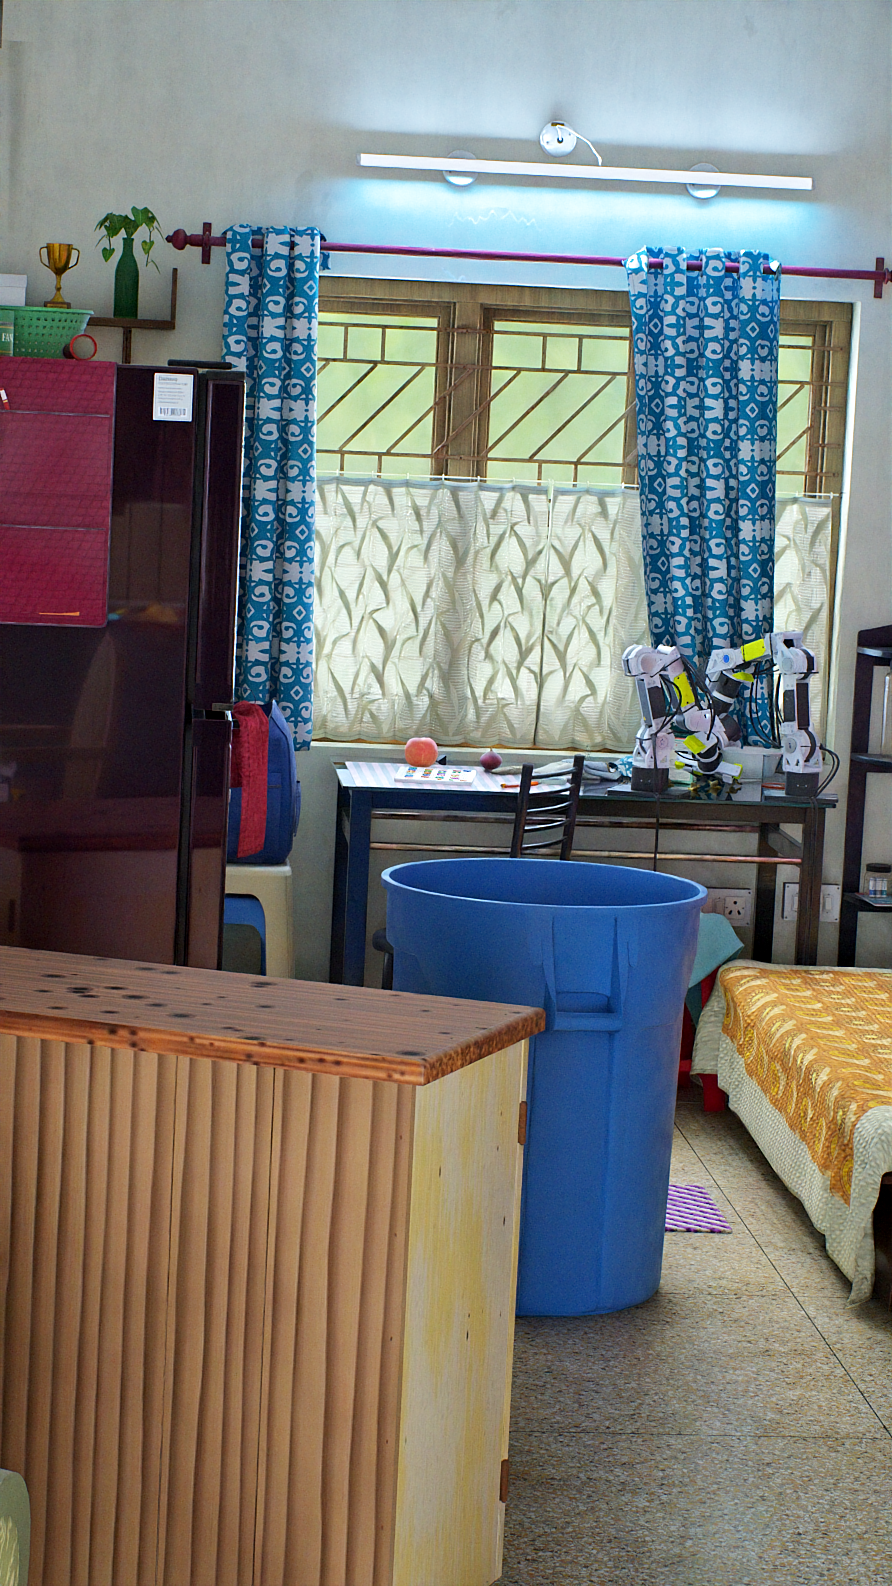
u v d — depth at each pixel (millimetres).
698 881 9059
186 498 5648
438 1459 4584
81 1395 4585
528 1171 6354
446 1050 4448
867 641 8984
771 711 8993
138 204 8726
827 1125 6934
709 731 8360
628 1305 6485
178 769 5701
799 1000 7838
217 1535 4531
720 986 8245
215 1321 4503
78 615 5637
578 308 8963
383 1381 4423
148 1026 4507
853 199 8876
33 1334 4603
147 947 5733
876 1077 6956
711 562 8810
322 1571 4480
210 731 5698
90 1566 4604
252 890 8414
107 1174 4540
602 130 8801
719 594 8820
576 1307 6409
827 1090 6972
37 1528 4628
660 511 8903
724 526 8805
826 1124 6951
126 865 5713
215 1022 4558
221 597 5673
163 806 5706
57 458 5591
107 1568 4595
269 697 8891
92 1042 4530
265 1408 4488
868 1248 6587
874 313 8916
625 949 6282
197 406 5667
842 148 8858
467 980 6323
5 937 5711
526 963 6284
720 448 8774
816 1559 5133
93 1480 4590
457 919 6320
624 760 8865
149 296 8756
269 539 8694
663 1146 6510
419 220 8790
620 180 8820
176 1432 4539
